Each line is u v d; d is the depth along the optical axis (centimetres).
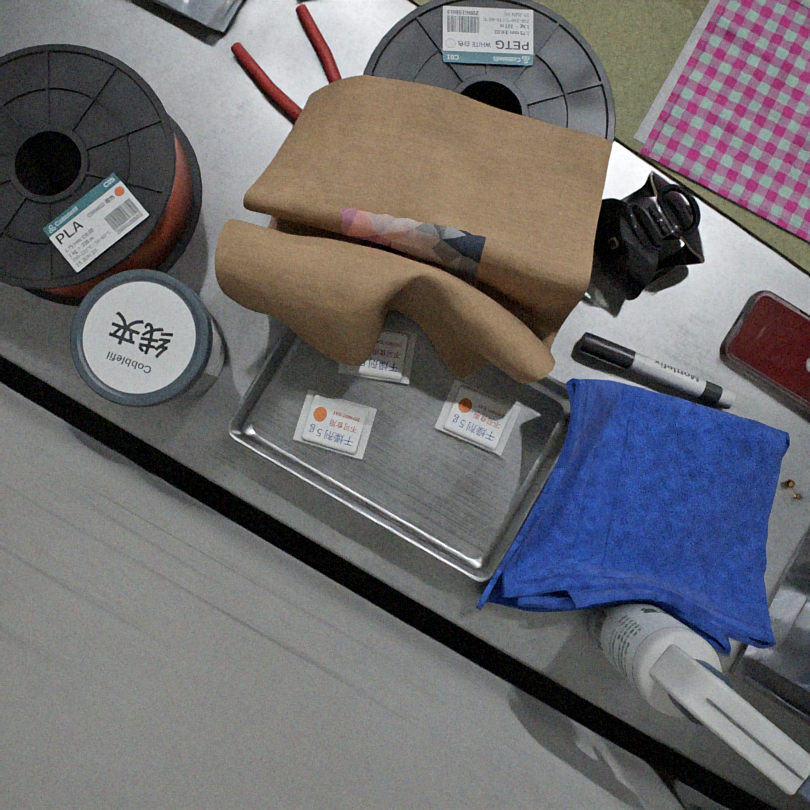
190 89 56.9
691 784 58.4
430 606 54.0
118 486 50.0
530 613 53.9
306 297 45.7
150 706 25.4
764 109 56.2
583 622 53.9
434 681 47.2
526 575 52.0
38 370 55.3
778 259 55.9
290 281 45.4
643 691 41.5
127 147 49.7
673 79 56.5
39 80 50.2
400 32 49.2
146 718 24.6
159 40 57.2
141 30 57.3
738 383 55.2
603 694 53.5
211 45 57.2
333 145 49.0
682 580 52.0
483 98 52.1
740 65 56.5
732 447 51.8
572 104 49.7
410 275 44.8
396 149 48.0
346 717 34.0
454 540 53.9
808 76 56.4
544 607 50.6
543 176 48.8
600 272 55.8
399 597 66.3
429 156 47.7
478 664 58.3
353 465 54.3
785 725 53.3
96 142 49.9
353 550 54.3
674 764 62.1
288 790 25.1
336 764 28.9
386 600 62.2
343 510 54.5
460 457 54.4
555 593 51.5
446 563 50.3
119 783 20.5
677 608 48.6
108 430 65.5
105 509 43.6
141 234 49.2
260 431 54.5
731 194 55.7
